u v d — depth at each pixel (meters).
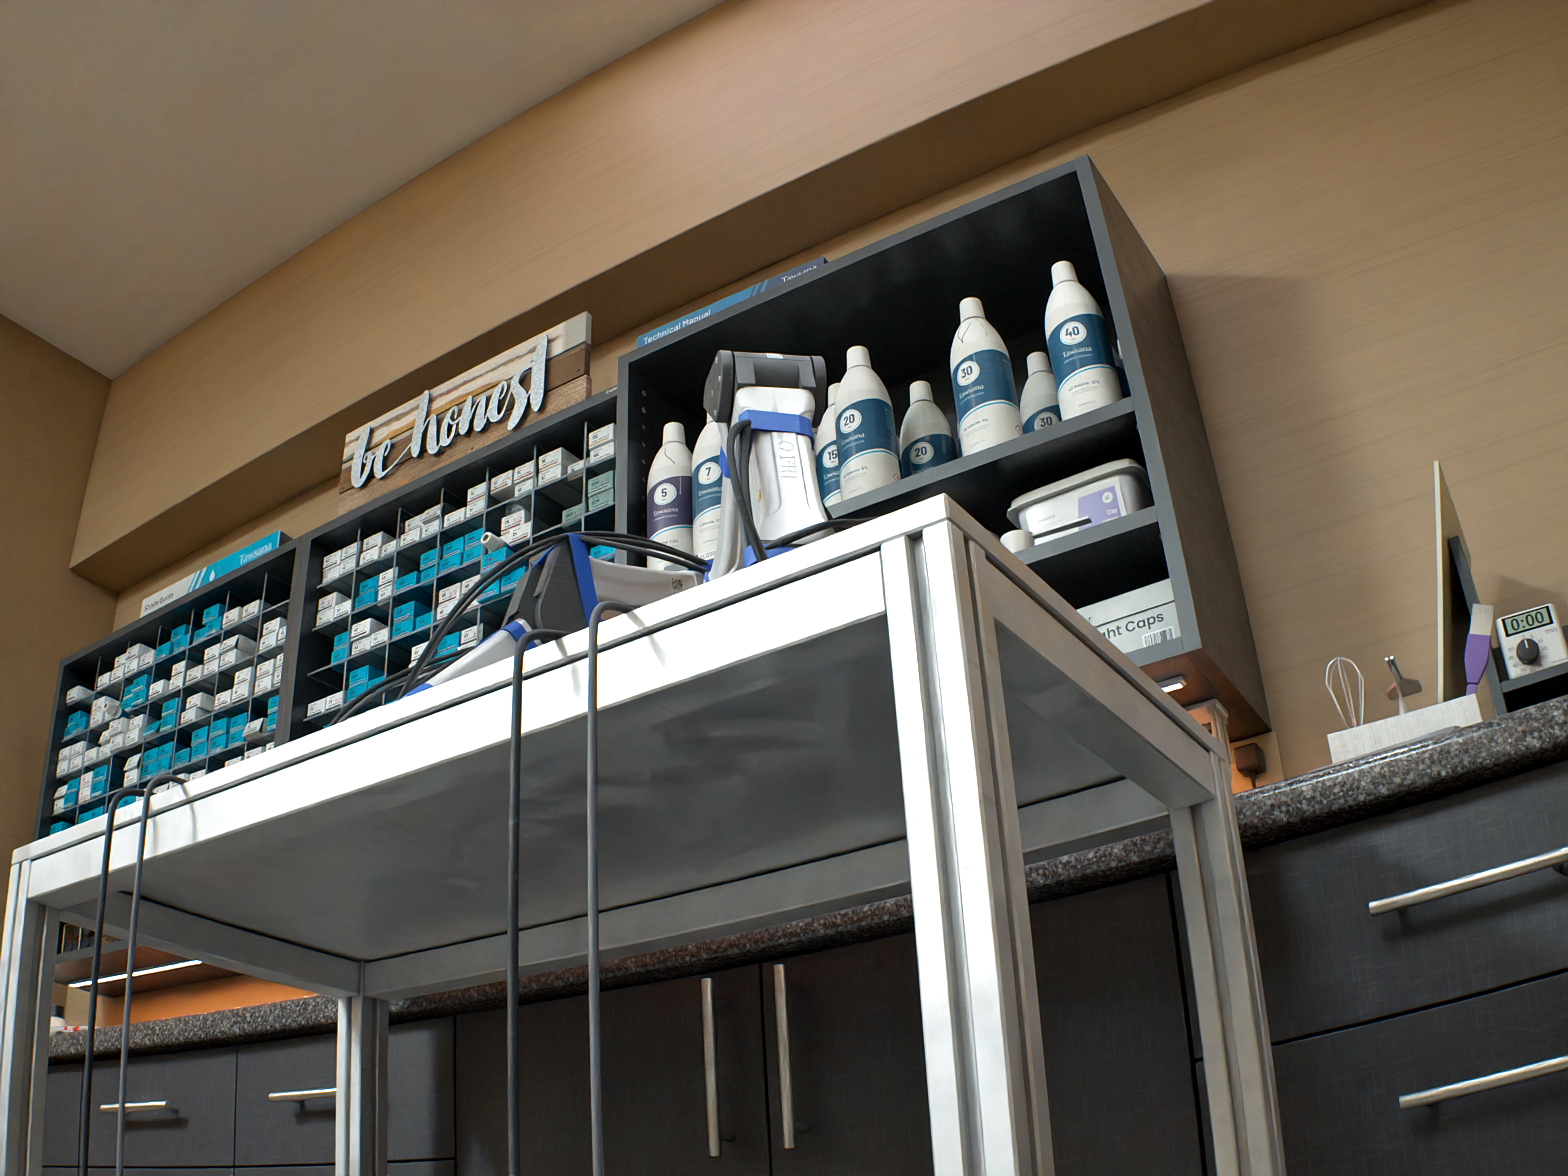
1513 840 0.989
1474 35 1.946
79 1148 1.790
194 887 1.207
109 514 3.323
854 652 0.755
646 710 0.806
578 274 2.596
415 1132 1.459
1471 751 1.006
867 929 1.248
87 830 1.088
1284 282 1.982
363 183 3.101
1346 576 1.768
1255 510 1.876
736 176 2.464
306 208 3.152
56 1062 1.892
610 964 1.369
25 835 3.014
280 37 2.688
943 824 0.658
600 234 2.610
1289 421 1.897
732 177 2.469
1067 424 1.727
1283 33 2.093
